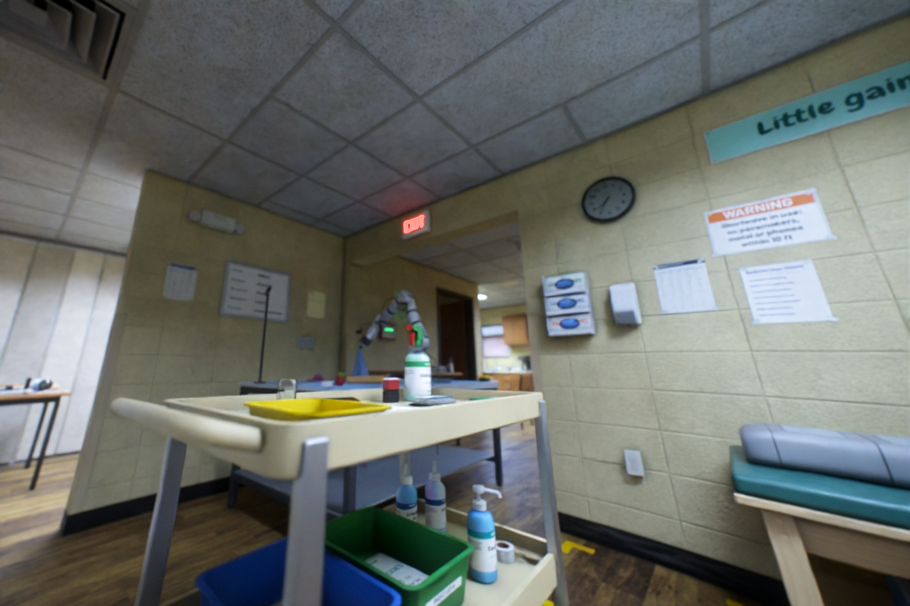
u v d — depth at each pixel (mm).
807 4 1541
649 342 1941
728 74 1859
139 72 1843
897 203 1505
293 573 344
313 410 639
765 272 1695
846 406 1487
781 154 1744
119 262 4641
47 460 3798
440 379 2584
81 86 1947
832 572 1449
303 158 2580
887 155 1547
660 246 1990
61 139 2391
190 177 2837
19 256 4012
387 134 2315
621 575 1657
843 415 1487
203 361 2764
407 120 2182
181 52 1722
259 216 3348
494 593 696
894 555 993
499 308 8592
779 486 1102
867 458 1145
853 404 1477
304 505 357
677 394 1822
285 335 3334
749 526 1596
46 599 1543
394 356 4395
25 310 3977
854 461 1162
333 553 694
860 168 1583
